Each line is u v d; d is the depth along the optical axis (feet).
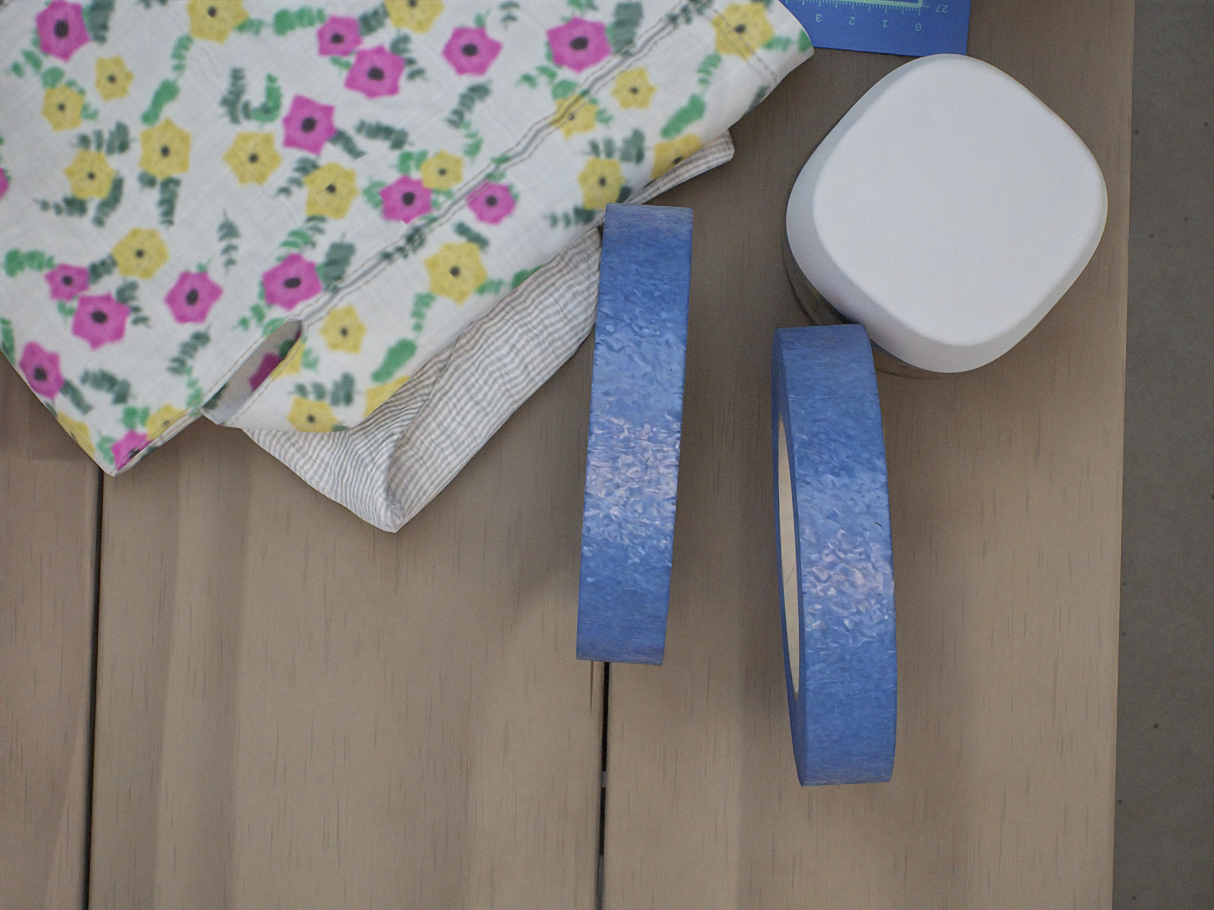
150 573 3.217
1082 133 3.227
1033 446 3.217
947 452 3.217
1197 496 5.641
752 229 3.226
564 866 3.206
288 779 3.210
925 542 3.214
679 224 2.913
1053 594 3.212
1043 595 3.212
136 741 3.212
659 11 3.165
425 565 3.216
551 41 3.171
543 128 3.144
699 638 3.212
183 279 3.169
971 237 2.915
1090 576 3.212
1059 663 3.209
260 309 3.123
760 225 3.226
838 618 2.797
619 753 3.208
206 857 3.207
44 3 3.222
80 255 3.185
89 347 3.149
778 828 3.205
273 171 3.160
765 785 3.206
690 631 3.212
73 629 3.215
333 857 3.207
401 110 3.169
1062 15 3.232
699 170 3.186
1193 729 5.627
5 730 3.212
